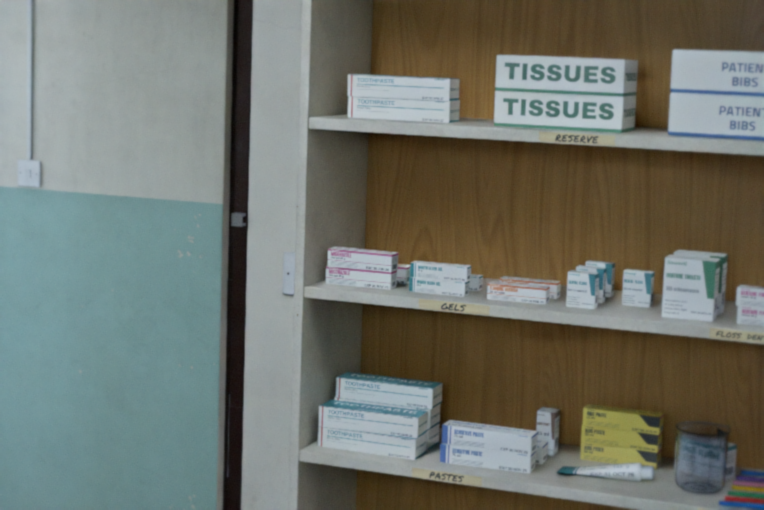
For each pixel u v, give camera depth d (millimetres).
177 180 4822
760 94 2483
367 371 3041
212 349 4845
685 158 2766
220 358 4843
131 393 4972
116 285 4946
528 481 2650
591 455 2795
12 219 5062
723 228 2755
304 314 2768
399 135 2960
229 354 4870
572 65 2583
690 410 2815
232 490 3211
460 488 2998
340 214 2885
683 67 2524
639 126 2789
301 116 2715
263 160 3098
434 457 2781
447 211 2942
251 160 3108
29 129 4984
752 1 2692
